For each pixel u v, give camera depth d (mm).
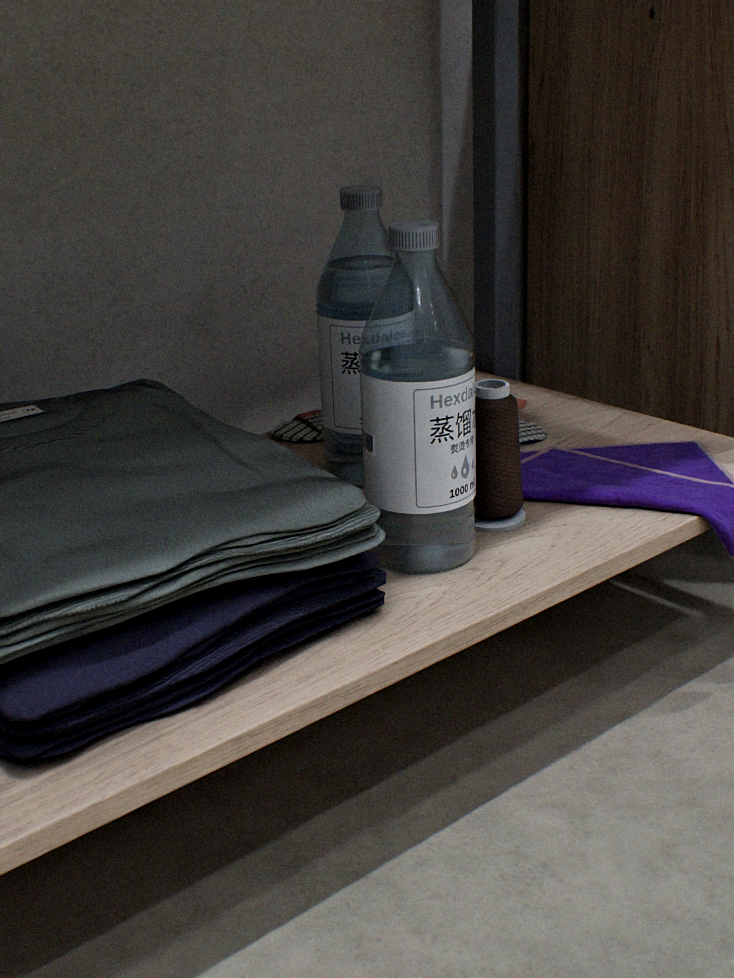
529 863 936
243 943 870
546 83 1435
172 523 818
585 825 975
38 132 1107
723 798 1000
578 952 850
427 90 1385
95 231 1166
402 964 846
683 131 1320
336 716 1131
